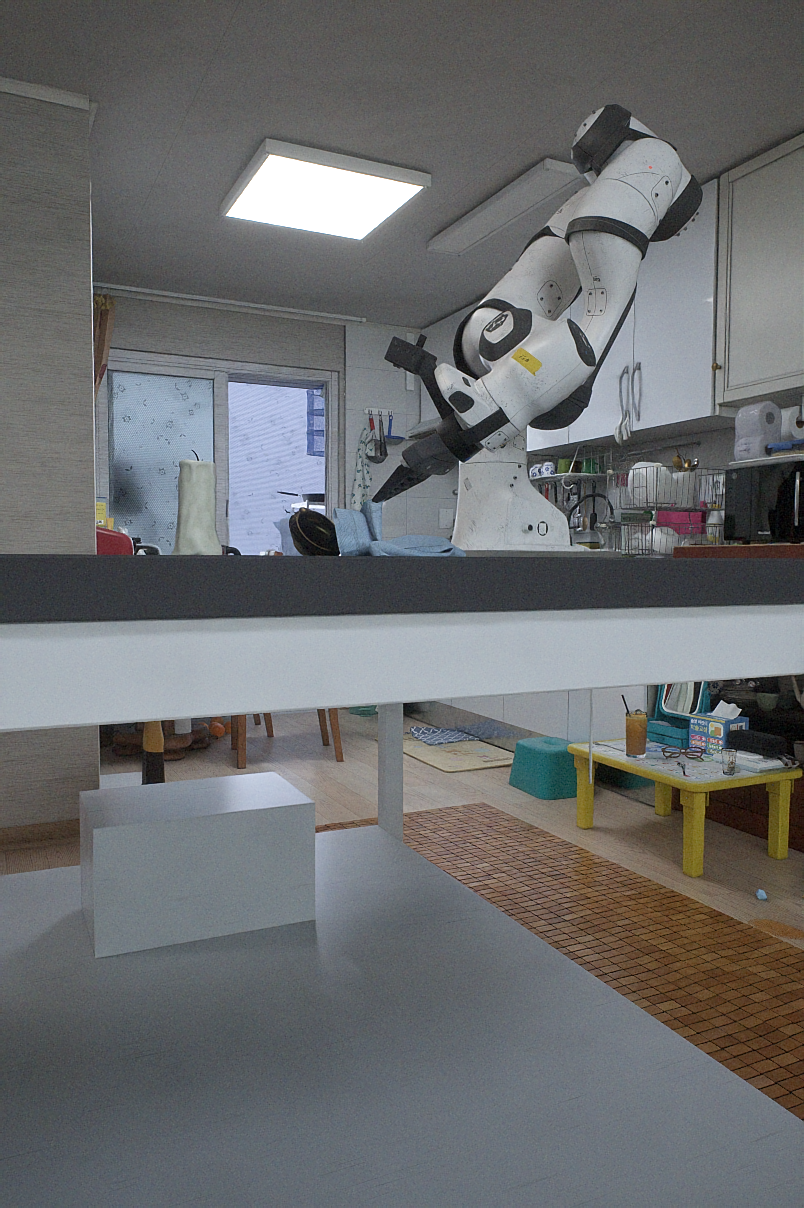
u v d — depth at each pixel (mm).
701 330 3246
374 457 5218
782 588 544
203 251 3988
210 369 4807
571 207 1371
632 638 509
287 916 1567
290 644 422
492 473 1380
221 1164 945
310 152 2946
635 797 3253
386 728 2108
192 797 1609
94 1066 1127
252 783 1711
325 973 1383
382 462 5250
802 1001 1757
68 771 2746
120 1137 989
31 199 2619
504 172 3168
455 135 2893
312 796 3293
